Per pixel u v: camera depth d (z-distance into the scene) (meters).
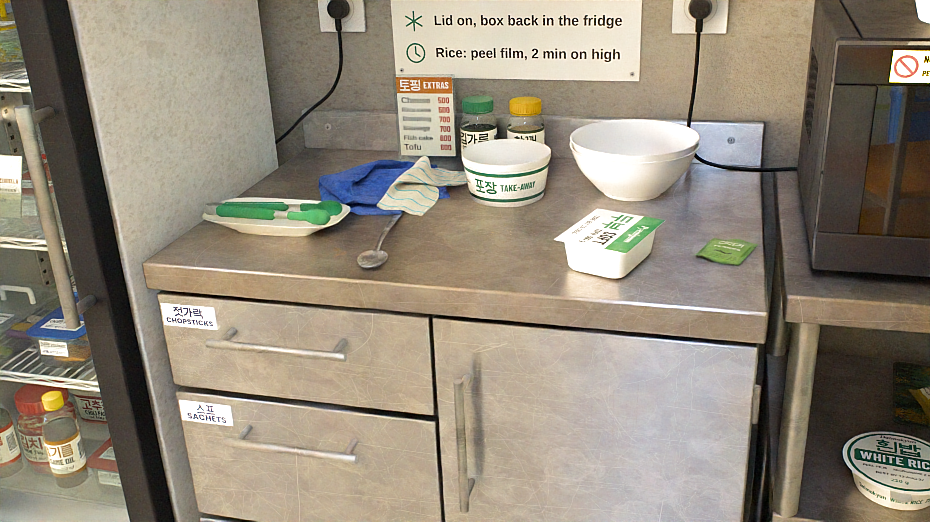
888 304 1.101
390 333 1.258
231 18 1.598
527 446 1.270
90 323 1.353
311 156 1.750
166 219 1.451
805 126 1.408
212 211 1.397
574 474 1.267
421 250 1.309
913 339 1.650
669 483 1.231
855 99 1.068
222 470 1.444
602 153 1.388
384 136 1.748
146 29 1.369
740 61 1.544
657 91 1.601
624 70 1.598
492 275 1.221
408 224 1.404
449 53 1.671
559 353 1.199
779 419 1.480
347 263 1.279
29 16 1.176
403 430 1.317
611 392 1.201
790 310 1.136
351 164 1.693
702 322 1.117
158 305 1.446
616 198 1.463
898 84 1.050
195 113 1.510
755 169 1.554
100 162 1.289
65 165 1.253
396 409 1.306
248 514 1.466
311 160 1.727
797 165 1.586
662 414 1.193
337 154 1.755
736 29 1.526
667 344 1.152
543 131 1.601
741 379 1.144
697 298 1.133
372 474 1.365
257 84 1.702
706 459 1.202
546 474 1.280
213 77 1.555
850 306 1.114
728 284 1.165
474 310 1.196
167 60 1.425
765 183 1.613
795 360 1.177
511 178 1.424
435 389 1.287
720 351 1.137
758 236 1.302
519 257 1.272
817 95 1.253
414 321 1.240
